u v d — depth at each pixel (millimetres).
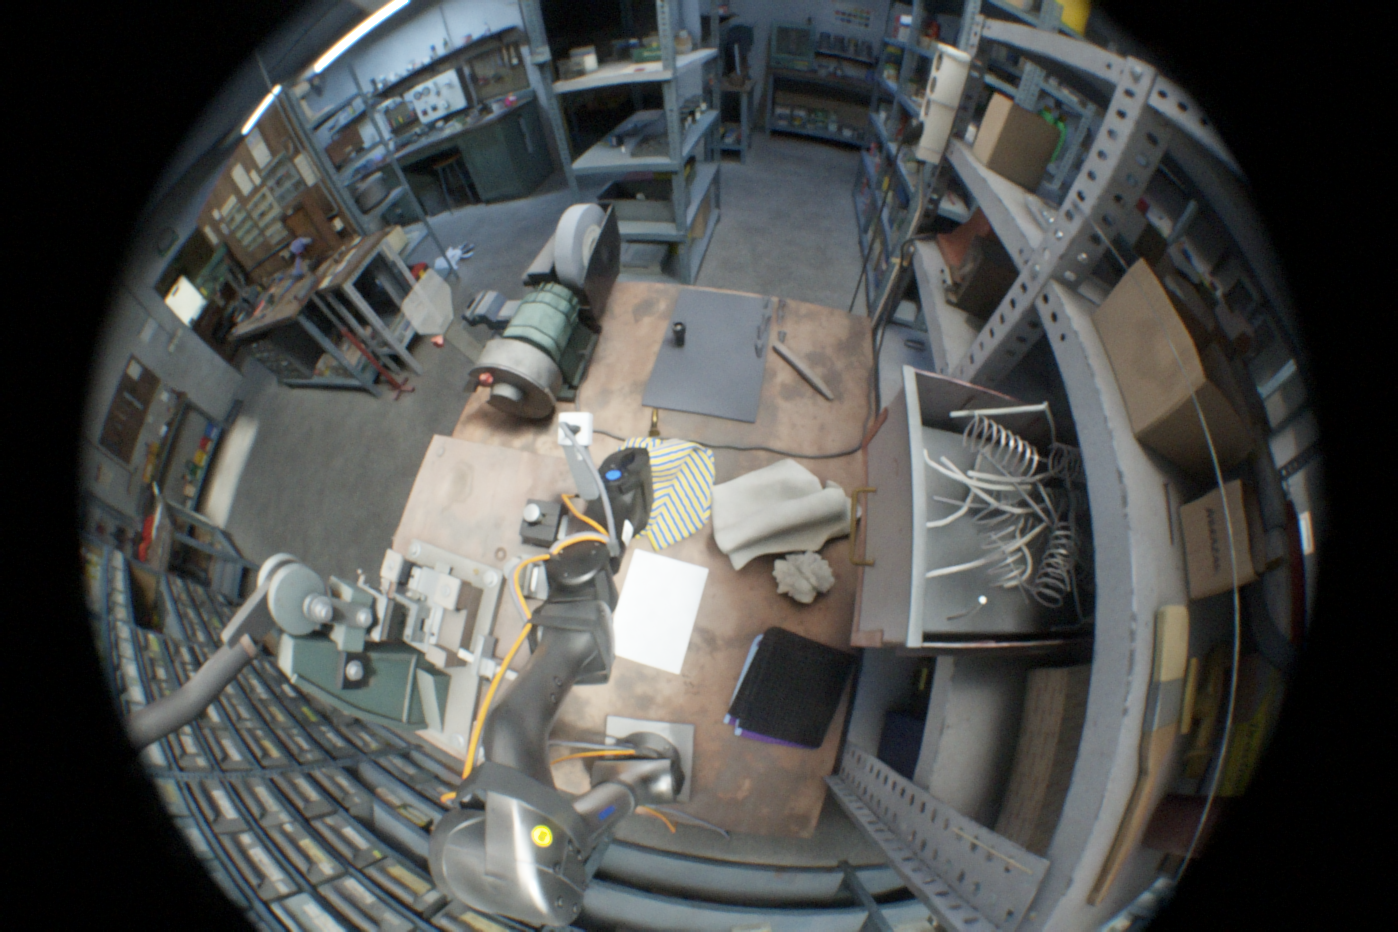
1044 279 227
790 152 2843
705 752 529
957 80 254
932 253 548
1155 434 143
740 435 726
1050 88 402
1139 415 153
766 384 767
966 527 296
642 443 709
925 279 528
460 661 493
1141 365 147
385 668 388
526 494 633
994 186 289
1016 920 68
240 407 2110
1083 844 71
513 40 1410
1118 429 162
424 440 1748
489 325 962
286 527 1590
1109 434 165
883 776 355
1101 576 157
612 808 260
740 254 2146
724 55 2197
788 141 2980
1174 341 108
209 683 107
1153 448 154
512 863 108
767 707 536
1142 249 267
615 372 790
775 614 609
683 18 1356
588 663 292
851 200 2457
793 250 2161
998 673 308
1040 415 279
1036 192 310
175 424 1174
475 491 639
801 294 2000
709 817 484
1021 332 291
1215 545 91
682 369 779
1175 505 139
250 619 185
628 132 1334
